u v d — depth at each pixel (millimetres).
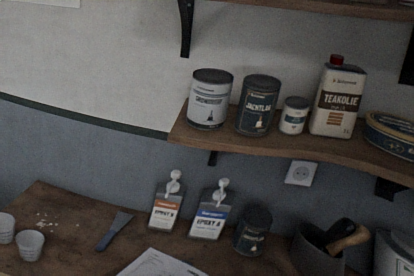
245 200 821
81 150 1095
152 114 959
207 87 702
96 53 1024
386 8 452
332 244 634
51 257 804
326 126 574
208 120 707
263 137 641
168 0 898
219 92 693
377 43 604
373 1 496
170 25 904
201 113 714
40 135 1170
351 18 634
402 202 623
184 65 897
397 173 468
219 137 676
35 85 1151
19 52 1165
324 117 576
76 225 954
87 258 797
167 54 917
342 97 552
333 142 551
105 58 1012
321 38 688
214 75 744
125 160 1019
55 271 743
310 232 687
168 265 727
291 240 739
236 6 808
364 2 506
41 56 1123
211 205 787
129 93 987
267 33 772
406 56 577
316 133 588
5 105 1230
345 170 663
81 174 1109
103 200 1079
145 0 930
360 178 650
